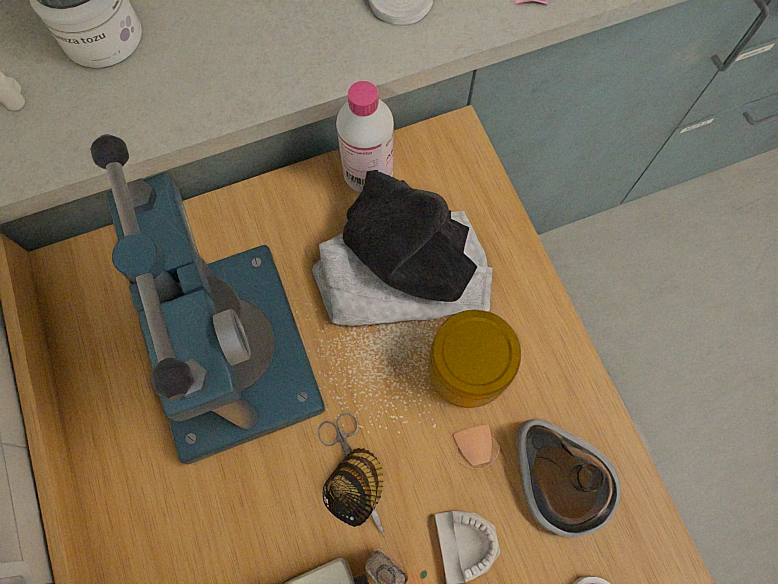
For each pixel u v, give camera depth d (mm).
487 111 953
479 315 697
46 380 729
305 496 708
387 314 754
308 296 787
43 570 622
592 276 1650
